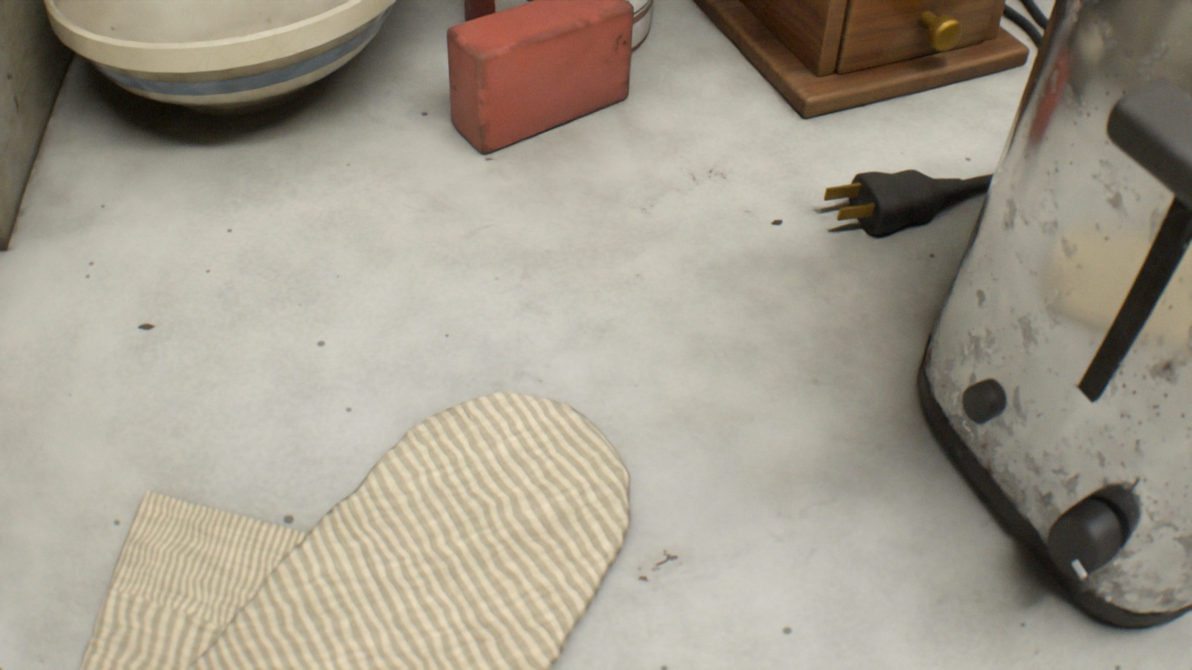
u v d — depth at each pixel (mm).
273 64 371
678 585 231
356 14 385
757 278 345
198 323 312
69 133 405
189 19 478
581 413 289
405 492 253
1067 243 212
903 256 355
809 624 217
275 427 275
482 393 295
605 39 422
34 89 395
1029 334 226
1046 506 217
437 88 453
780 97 454
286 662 190
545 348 313
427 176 394
